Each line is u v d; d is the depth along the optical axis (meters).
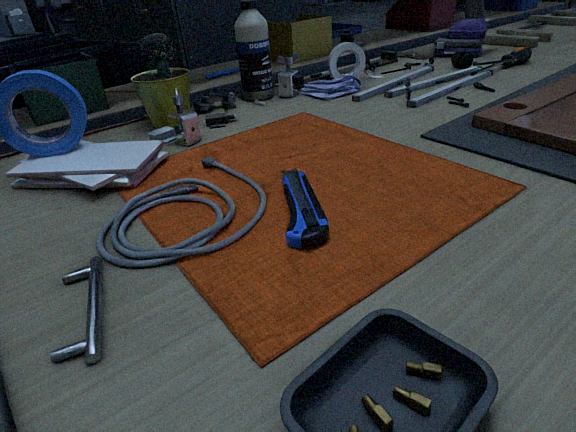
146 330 0.312
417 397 0.233
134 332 0.312
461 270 0.343
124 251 0.395
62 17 10.488
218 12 2.259
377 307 0.314
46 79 0.528
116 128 0.754
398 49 1.200
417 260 0.356
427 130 0.622
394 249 0.372
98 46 1.477
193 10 2.171
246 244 0.398
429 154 0.544
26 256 0.413
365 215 0.426
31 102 0.718
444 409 0.235
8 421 0.243
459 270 0.343
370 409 0.233
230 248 0.394
